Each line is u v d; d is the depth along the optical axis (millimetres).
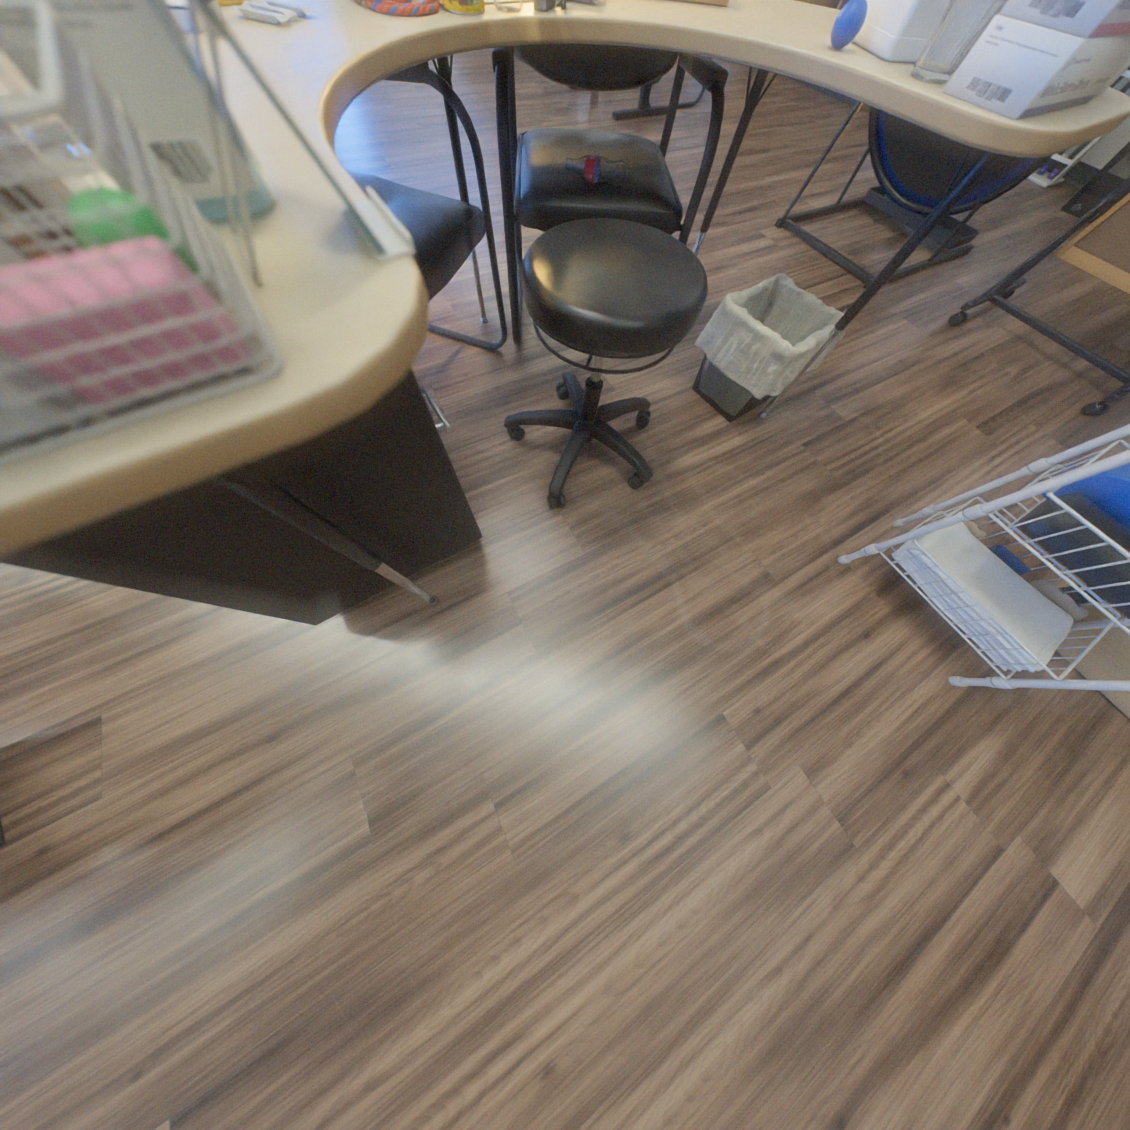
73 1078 523
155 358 162
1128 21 421
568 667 817
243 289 200
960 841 714
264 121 332
